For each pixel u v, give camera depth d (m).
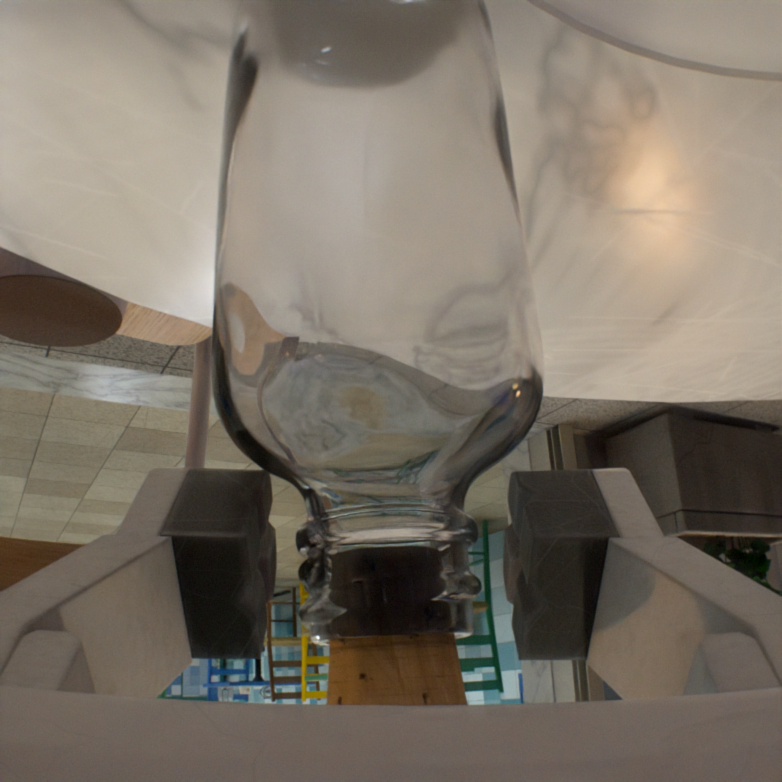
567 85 0.133
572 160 0.154
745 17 0.099
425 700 0.074
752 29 0.100
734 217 0.175
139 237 0.172
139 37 0.117
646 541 0.080
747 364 0.261
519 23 0.119
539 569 0.083
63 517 3.513
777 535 2.535
